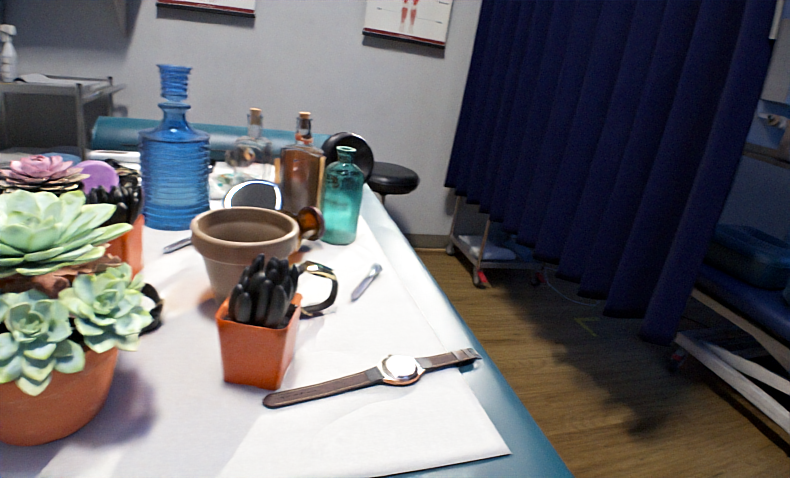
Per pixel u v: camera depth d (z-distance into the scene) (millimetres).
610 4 1234
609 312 1215
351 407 380
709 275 1603
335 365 428
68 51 1734
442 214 2551
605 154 1265
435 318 545
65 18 1679
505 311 2063
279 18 1924
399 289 596
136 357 389
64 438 293
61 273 320
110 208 352
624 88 1194
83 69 1780
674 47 1045
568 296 2320
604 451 1308
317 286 565
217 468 301
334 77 2092
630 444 1348
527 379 1605
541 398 1514
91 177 616
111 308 282
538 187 1578
